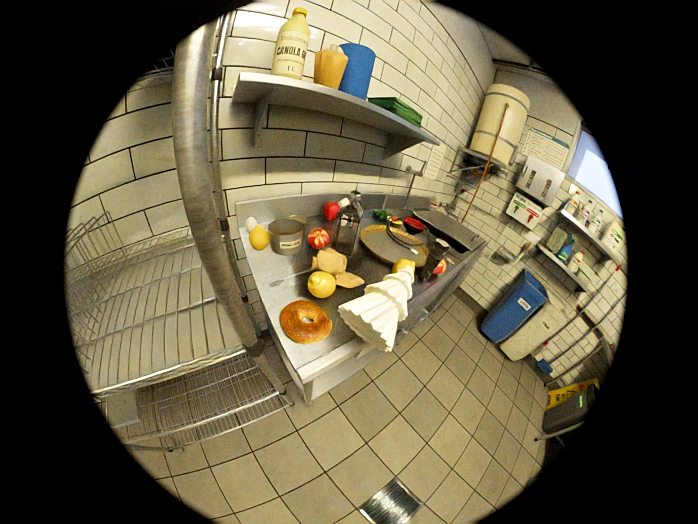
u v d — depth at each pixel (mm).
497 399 935
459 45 395
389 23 262
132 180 238
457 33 321
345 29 257
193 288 311
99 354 108
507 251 1318
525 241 1136
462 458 608
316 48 290
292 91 260
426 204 1294
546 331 870
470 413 869
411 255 634
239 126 371
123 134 143
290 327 300
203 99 54
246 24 136
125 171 206
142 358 162
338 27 245
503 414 819
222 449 519
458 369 1174
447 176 1240
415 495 454
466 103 785
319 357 297
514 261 1274
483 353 1313
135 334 182
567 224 740
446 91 643
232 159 428
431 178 1135
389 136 704
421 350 1295
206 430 564
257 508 313
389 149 735
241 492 361
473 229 1574
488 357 1278
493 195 1282
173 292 285
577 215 634
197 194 87
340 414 854
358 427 803
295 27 152
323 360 291
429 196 1285
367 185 848
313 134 528
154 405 509
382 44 342
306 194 676
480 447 645
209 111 284
